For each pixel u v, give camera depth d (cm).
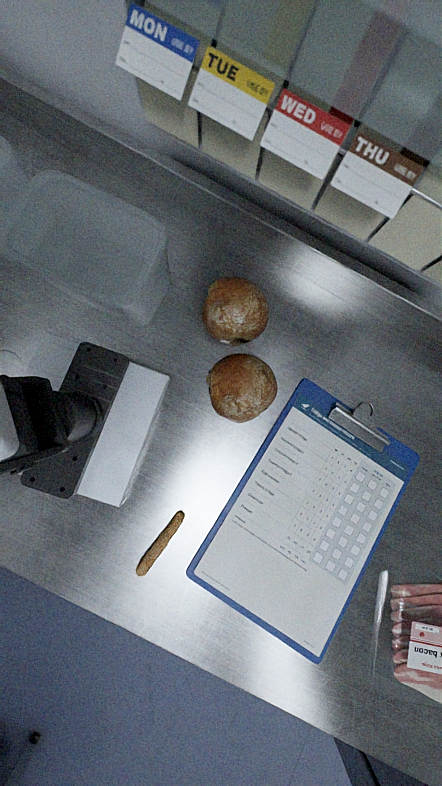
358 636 33.0
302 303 38.1
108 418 31.9
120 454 31.5
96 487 30.8
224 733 105.9
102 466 31.1
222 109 15.5
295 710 31.3
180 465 33.7
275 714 108.5
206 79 15.2
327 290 38.7
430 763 31.9
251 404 29.8
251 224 34.0
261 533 33.1
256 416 32.0
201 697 106.8
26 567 30.6
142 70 15.5
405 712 32.3
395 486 35.5
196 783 102.9
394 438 36.5
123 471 31.3
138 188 38.1
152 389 32.8
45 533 31.3
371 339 38.4
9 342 33.7
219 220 36.3
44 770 99.0
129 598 31.2
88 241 36.4
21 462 20.0
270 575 32.6
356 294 36.4
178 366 35.3
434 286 33.3
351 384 37.2
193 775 103.1
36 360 32.0
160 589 31.6
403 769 31.5
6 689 101.2
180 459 33.8
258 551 32.8
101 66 28.5
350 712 31.8
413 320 35.6
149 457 33.5
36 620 105.0
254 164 19.1
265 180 19.9
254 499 33.6
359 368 37.6
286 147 15.6
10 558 30.6
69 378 31.1
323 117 15.0
